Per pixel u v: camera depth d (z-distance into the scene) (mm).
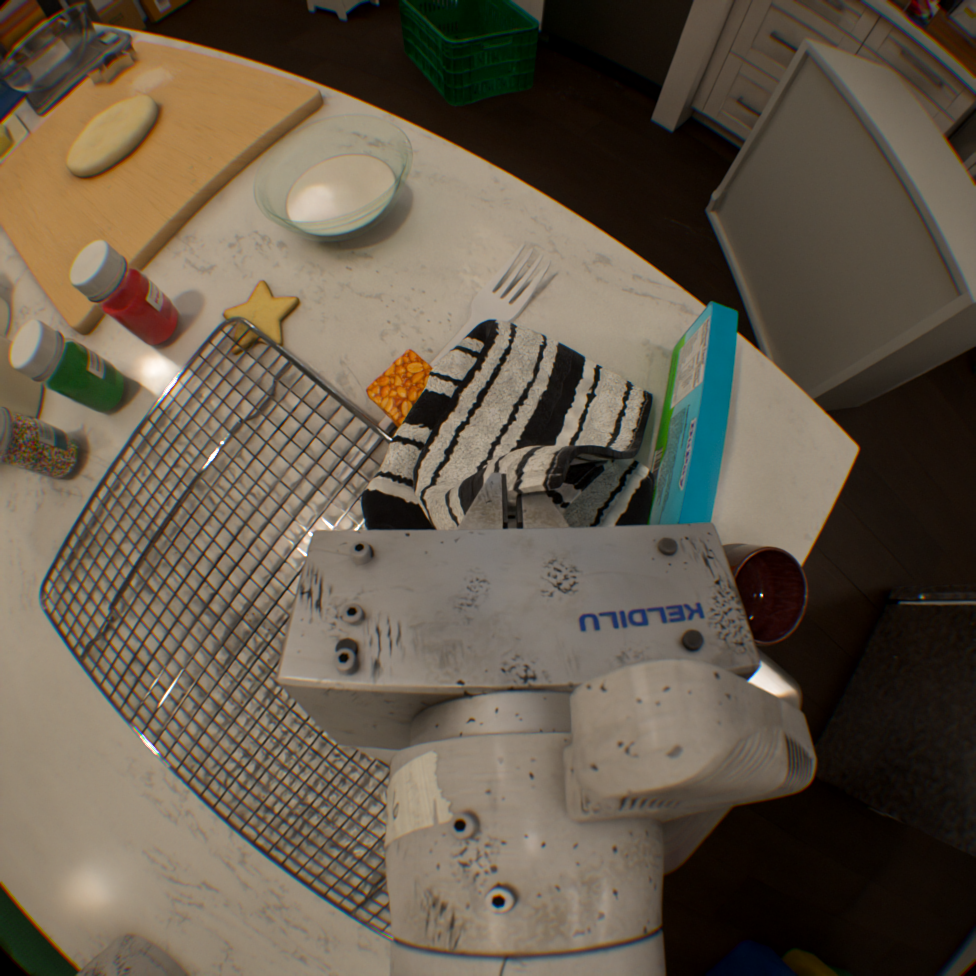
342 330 354
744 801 101
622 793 65
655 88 1518
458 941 72
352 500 331
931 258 664
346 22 1653
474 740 104
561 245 374
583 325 360
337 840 285
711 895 1054
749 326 1379
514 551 149
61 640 300
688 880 1067
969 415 1373
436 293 362
